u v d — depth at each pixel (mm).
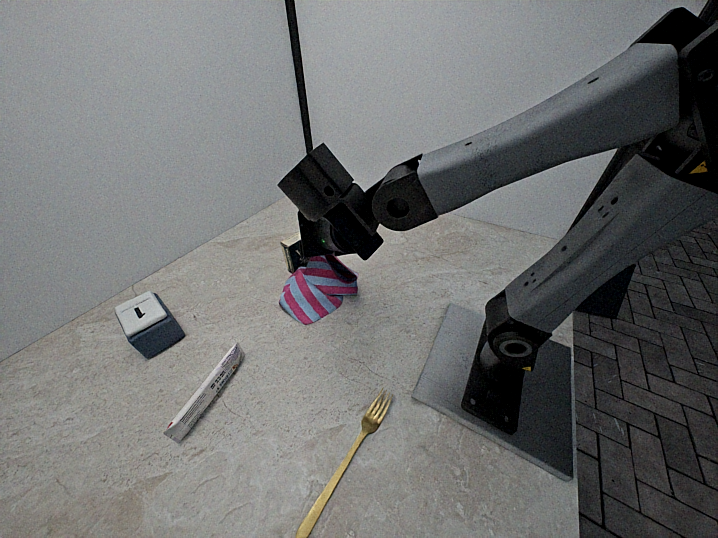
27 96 414
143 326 451
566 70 547
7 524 318
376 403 417
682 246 1955
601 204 252
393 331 519
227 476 350
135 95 524
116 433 391
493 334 355
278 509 325
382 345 496
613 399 1142
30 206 453
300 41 789
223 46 632
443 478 345
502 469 352
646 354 1300
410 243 740
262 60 728
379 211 284
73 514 324
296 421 399
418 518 317
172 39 545
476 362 437
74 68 445
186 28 559
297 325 533
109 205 544
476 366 432
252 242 755
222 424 398
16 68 397
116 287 602
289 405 417
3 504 332
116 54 483
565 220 706
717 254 1875
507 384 402
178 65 568
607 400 1139
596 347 1333
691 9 436
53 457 369
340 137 907
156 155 586
